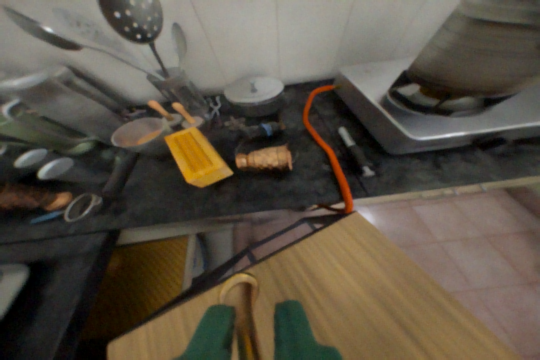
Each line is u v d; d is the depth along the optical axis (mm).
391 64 385
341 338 184
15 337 207
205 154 284
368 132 366
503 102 270
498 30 163
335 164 305
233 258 601
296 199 285
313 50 430
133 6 194
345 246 239
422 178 286
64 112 304
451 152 313
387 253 229
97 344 464
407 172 296
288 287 217
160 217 289
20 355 197
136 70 424
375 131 319
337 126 387
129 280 552
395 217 974
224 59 424
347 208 264
